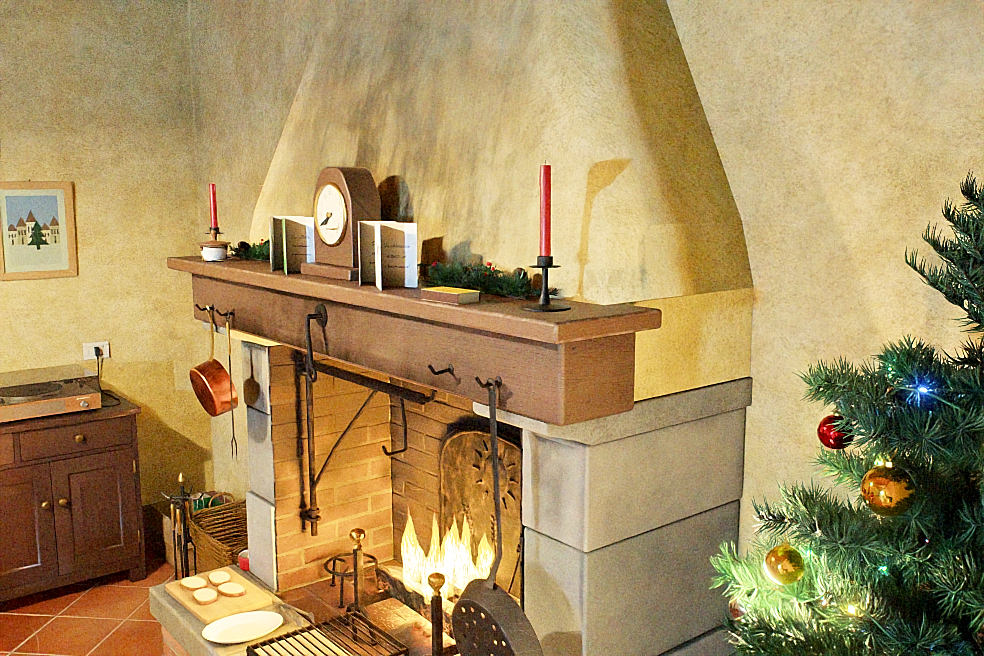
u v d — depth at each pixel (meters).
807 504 1.194
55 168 4.202
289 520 3.066
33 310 4.217
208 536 3.805
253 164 4.101
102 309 4.409
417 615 2.912
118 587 4.153
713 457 2.089
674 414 1.959
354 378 2.742
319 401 3.084
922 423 1.012
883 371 1.154
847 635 1.130
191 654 2.838
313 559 3.144
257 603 2.953
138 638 3.685
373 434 3.236
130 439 4.114
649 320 1.720
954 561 1.008
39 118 4.135
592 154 1.875
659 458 1.967
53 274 4.237
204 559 4.125
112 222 4.389
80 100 4.234
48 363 4.286
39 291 4.223
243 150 4.168
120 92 4.340
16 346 4.190
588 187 1.847
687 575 2.091
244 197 4.211
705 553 2.125
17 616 3.876
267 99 3.928
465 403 2.909
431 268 2.077
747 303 2.092
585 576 1.877
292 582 3.103
